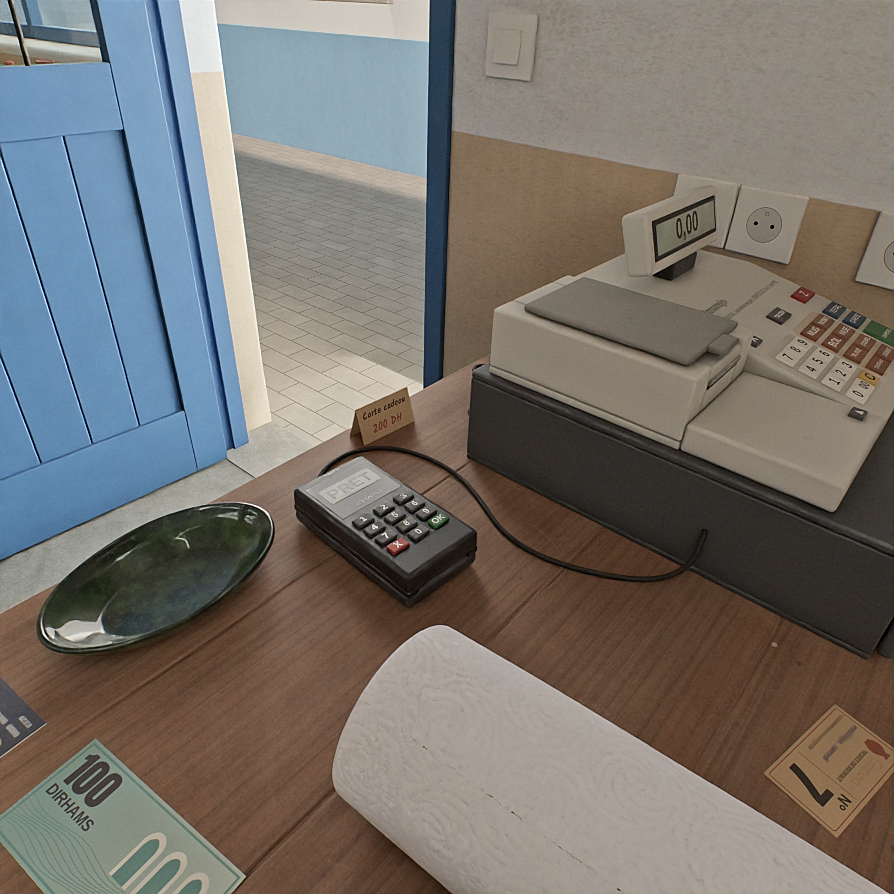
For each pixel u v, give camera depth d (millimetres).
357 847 388
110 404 1854
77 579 517
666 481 563
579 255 1056
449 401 815
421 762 328
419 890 370
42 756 427
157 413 1973
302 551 591
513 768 315
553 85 968
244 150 6408
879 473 536
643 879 279
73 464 1836
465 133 1099
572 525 632
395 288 3563
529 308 606
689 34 827
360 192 5218
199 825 395
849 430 537
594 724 341
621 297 629
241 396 2209
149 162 1655
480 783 314
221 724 450
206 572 555
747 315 669
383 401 739
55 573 1779
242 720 453
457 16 1023
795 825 406
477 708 337
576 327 582
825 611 517
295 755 434
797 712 472
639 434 572
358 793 348
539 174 1043
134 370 1864
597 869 285
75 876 370
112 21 1474
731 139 846
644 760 323
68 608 502
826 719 467
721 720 466
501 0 965
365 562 554
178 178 1772
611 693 480
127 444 1931
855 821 409
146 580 545
